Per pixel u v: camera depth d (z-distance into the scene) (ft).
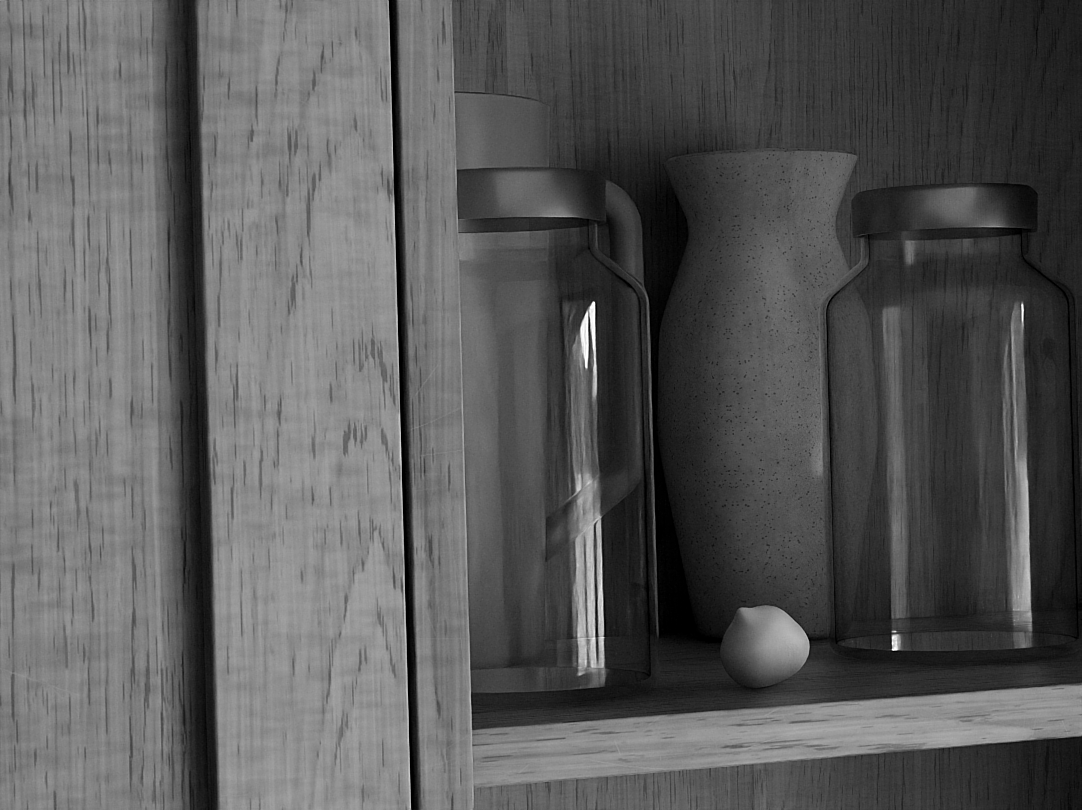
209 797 2.602
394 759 2.654
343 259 2.640
